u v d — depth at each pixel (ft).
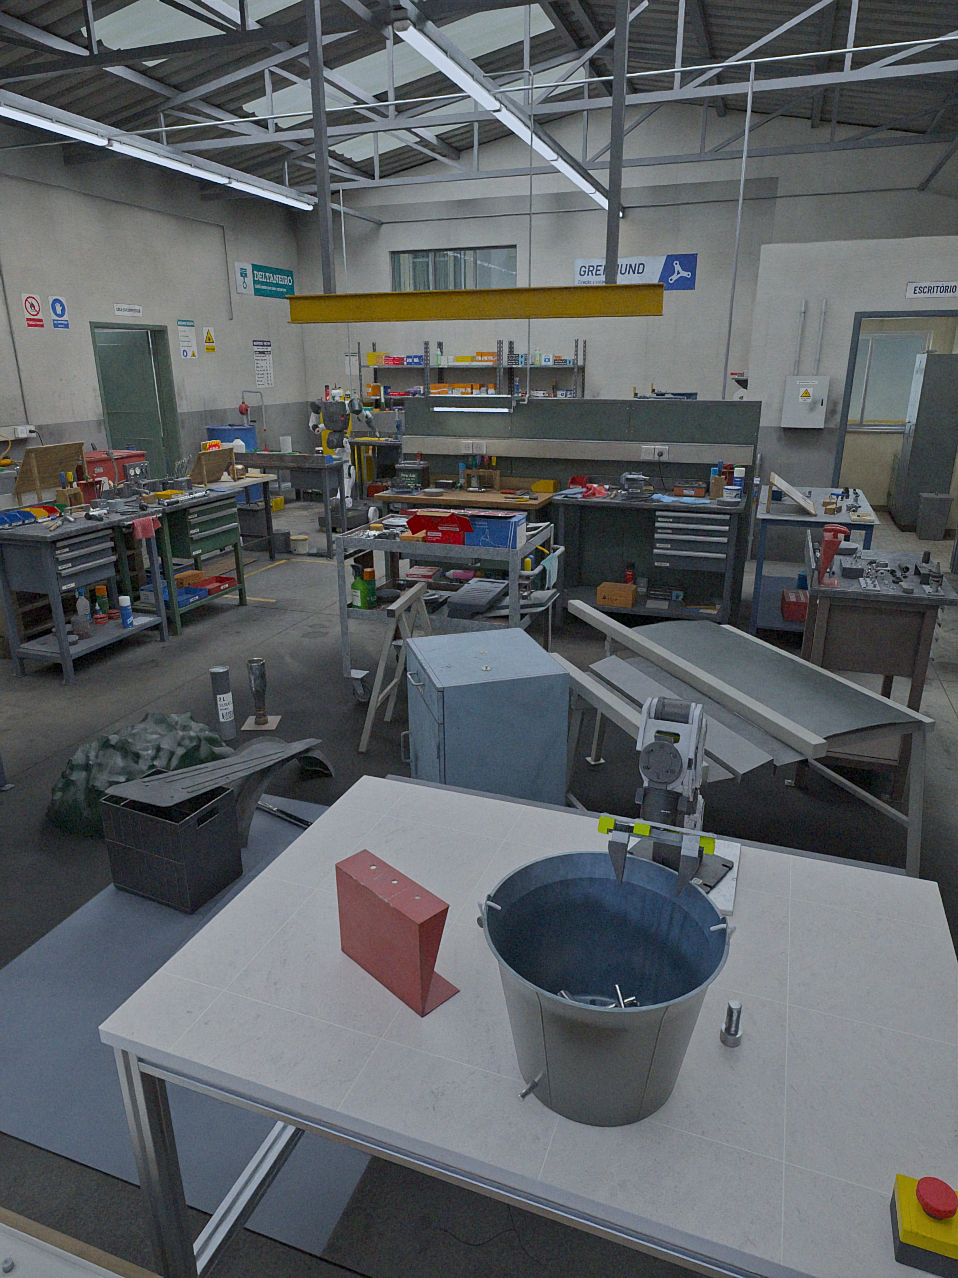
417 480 19.478
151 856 8.919
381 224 35.405
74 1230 5.698
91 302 26.494
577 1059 3.287
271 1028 3.988
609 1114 3.421
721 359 32.567
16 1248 4.143
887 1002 4.132
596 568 19.667
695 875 5.040
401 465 19.491
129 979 8.012
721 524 16.656
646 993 4.018
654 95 19.232
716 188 30.793
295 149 29.037
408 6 13.806
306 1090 3.648
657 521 17.114
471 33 23.467
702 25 21.804
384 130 21.587
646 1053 3.256
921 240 20.812
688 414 17.878
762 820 10.725
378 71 24.765
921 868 9.701
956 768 12.064
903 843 10.202
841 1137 3.417
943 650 16.942
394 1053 3.841
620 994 3.968
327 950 4.514
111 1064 7.044
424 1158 3.533
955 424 27.007
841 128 28.938
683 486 17.516
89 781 10.303
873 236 29.611
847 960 4.422
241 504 31.736
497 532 12.505
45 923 8.816
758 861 5.297
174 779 9.303
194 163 24.048
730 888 4.962
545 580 13.649
